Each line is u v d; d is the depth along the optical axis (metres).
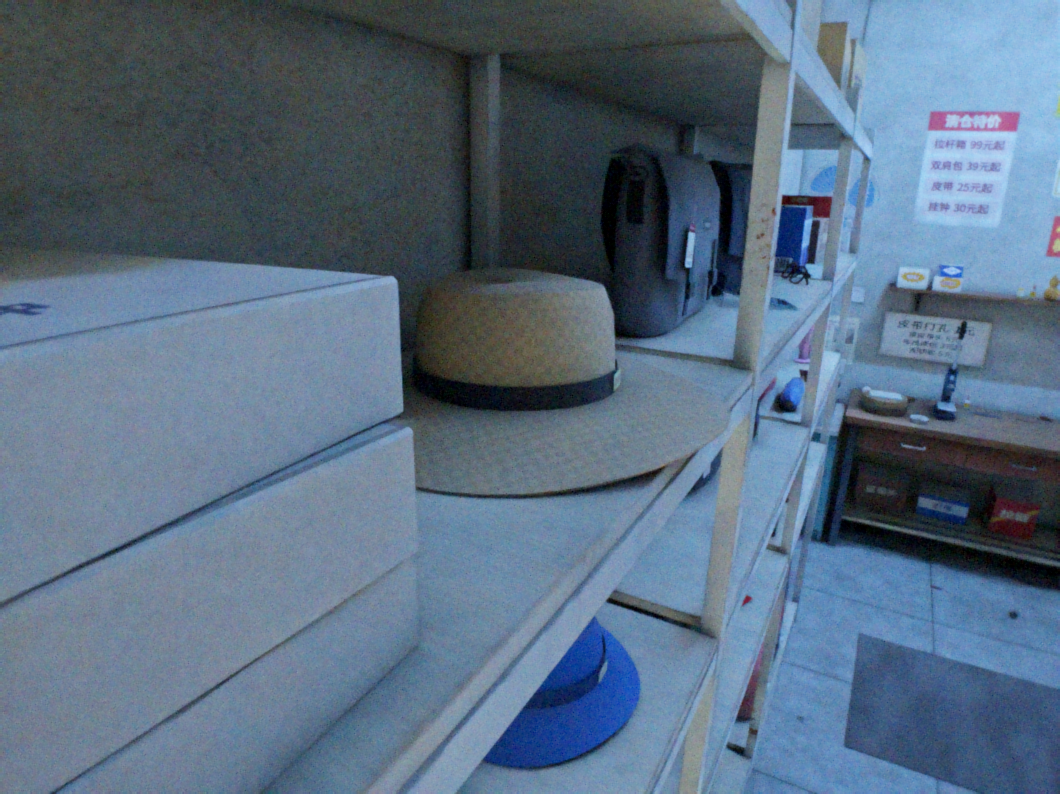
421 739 0.242
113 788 0.161
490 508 0.413
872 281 3.468
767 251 0.706
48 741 0.145
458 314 0.522
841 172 1.466
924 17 3.032
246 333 0.181
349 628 0.241
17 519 0.133
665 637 0.864
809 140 1.920
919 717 2.276
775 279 1.539
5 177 0.420
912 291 3.225
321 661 0.229
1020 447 2.850
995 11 2.884
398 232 0.779
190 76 0.522
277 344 0.192
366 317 0.227
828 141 1.926
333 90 0.655
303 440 0.208
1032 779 2.000
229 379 0.179
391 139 0.741
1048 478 2.832
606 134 1.245
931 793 1.971
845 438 3.755
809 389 1.630
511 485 0.436
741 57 0.779
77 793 0.152
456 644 0.289
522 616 0.309
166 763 0.175
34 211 0.439
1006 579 3.129
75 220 0.465
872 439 3.180
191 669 0.177
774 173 0.681
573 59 0.824
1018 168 3.007
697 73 0.898
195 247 0.554
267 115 0.593
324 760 0.226
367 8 0.592
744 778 1.931
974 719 2.259
